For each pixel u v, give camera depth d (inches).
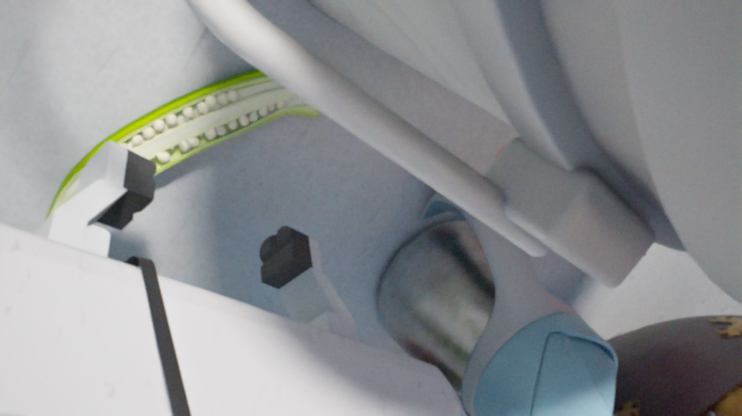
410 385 7.40
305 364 6.03
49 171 7.83
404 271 11.04
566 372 8.53
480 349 9.38
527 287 9.42
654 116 1.97
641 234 3.61
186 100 7.83
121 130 7.68
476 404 9.47
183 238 9.25
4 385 3.67
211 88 7.95
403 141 3.26
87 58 7.41
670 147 2.03
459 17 2.86
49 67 7.25
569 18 2.42
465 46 3.70
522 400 8.64
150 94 7.98
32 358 3.89
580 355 8.86
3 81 7.09
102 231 5.27
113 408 4.15
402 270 11.09
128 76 7.74
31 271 4.20
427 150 3.32
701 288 18.91
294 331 6.18
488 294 9.98
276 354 5.76
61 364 4.02
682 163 2.04
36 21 6.96
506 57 2.69
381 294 11.53
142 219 8.77
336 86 3.09
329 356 6.41
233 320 5.54
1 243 4.14
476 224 9.60
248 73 8.13
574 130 3.06
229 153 8.94
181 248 9.31
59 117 7.58
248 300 10.44
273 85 8.40
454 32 3.67
